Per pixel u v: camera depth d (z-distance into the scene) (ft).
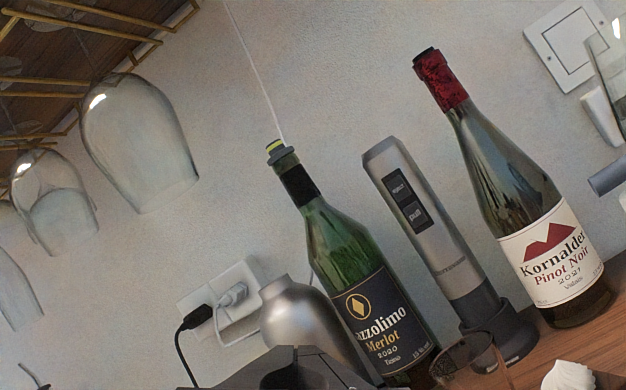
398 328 1.688
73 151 2.551
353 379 0.677
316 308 1.778
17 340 2.851
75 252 2.620
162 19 2.163
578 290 1.481
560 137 1.871
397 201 1.645
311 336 1.741
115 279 2.556
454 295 1.650
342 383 0.665
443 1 1.946
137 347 2.565
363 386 0.655
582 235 1.526
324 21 2.095
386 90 2.052
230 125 2.269
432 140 2.019
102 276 2.580
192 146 2.337
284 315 1.754
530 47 1.868
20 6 1.508
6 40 1.610
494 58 1.913
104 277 2.577
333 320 1.809
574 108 1.843
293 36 2.141
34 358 2.823
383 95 2.057
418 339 1.697
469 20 1.925
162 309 2.487
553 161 1.888
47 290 2.718
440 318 2.083
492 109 1.937
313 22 2.109
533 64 1.872
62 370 2.760
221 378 2.431
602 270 1.516
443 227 1.647
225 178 2.304
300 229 2.224
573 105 1.843
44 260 2.699
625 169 1.279
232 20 2.062
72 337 2.701
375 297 1.696
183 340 2.471
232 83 2.245
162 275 2.463
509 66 1.900
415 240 1.680
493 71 1.920
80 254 2.610
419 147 2.037
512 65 1.896
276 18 2.154
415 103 2.023
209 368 2.445
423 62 1.627
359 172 2.120
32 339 2.807
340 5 2.068
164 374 2.533
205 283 2.277
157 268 2.468
